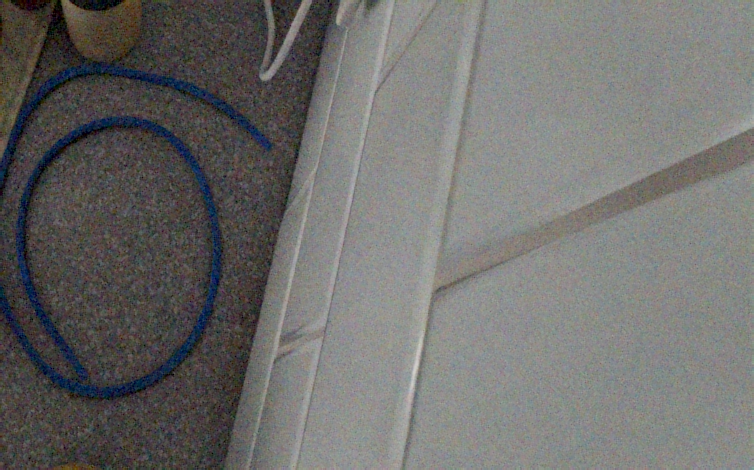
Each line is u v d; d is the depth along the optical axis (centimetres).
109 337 46.6
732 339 7.1
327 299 26.8
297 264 36.0
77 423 45.3
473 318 13.3
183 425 44.9
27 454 44.9
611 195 10.1
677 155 8.9
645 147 9.4
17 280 48.0
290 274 37.4
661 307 8.3
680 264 8.1
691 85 8.8
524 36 14.5
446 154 17.4
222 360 45.9
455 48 18.9
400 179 20.9
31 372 46.3
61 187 49.6
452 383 13.4
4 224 49.1
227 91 51.0
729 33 8.4
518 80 14.2
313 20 52.1
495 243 13.5
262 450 31.7
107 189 49.4
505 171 13.7
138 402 45.4
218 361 45.9
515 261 12.2
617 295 9.1
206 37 52.2
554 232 11.5
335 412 21.2
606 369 9.0
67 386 45.2
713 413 7.1
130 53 52.2
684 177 8.7
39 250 48.5
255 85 51.0
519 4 15.2
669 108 9.1
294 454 25.3
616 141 10.1
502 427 11.2
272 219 48.2
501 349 11.9
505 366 11.6
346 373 21.1
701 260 7.8
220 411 45.0
